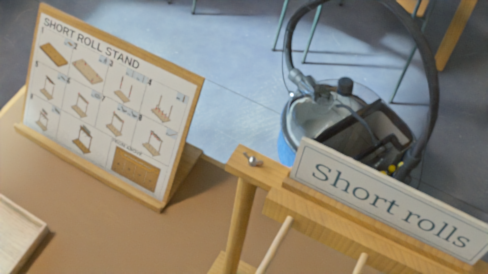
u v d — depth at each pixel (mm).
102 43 1205
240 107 2496
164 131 1224
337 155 673
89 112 1279
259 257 1252
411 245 713
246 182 790
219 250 1250
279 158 2247
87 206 1272
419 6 2264
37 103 1328
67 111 1302
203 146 2353
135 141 1260
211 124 2423
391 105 2609
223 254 1135
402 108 2607
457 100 2684
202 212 1301
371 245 719
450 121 2597
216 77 2581
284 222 749
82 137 1311
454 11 3096
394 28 2932
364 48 2811
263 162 776
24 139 1356
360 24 2915
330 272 1249
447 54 2693
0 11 2687
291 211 740
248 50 2705
